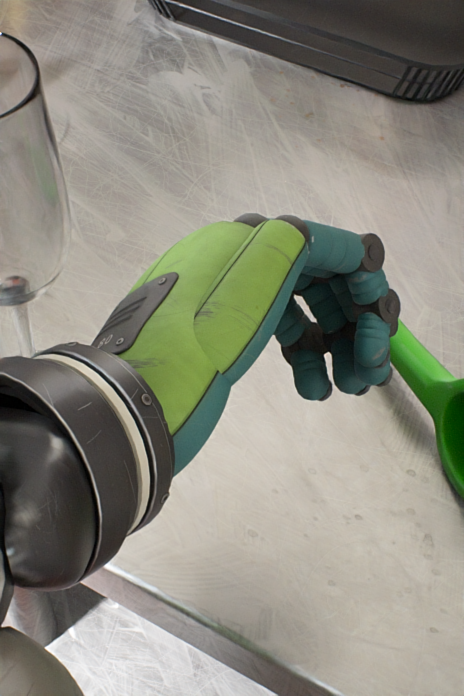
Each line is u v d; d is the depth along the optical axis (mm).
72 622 935
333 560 564
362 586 557
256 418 609
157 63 763
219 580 558
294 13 787
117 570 560
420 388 587
